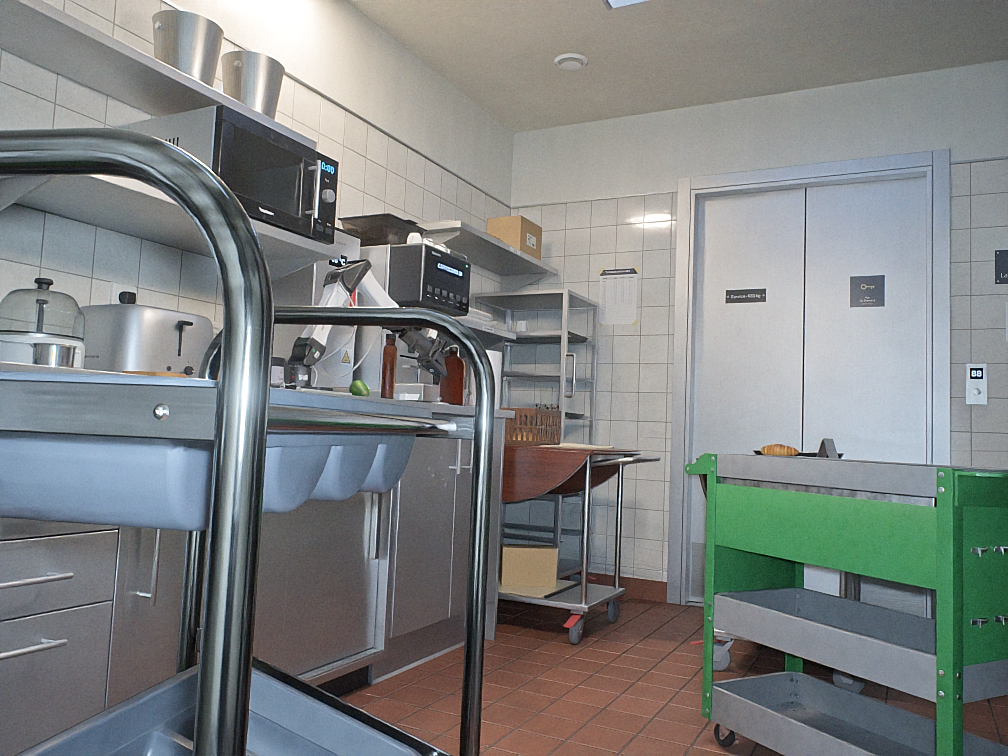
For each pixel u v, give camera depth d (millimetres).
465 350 993
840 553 1802
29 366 1430
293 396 570
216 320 2653
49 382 420
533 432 3358
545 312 4423
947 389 3490
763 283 3974
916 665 1623
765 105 3974
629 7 3218
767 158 3946
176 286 2509
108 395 413
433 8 3289
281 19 2924
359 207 3336
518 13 3300
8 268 2043
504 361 4412
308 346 2311
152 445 467
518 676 2662
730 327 4029
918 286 3657
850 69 3666
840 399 3764
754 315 3980
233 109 2182
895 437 3644
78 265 2215
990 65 3538
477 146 4237
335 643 2315
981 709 2526
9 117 2045
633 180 4257
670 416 4050
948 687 1558
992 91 3525
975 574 1611
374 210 3428
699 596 3978
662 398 4078
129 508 488
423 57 3728
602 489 4180
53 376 464
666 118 4204
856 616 2136
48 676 1504
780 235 3957
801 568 2313
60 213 2139
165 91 2238
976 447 3430
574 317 4341
